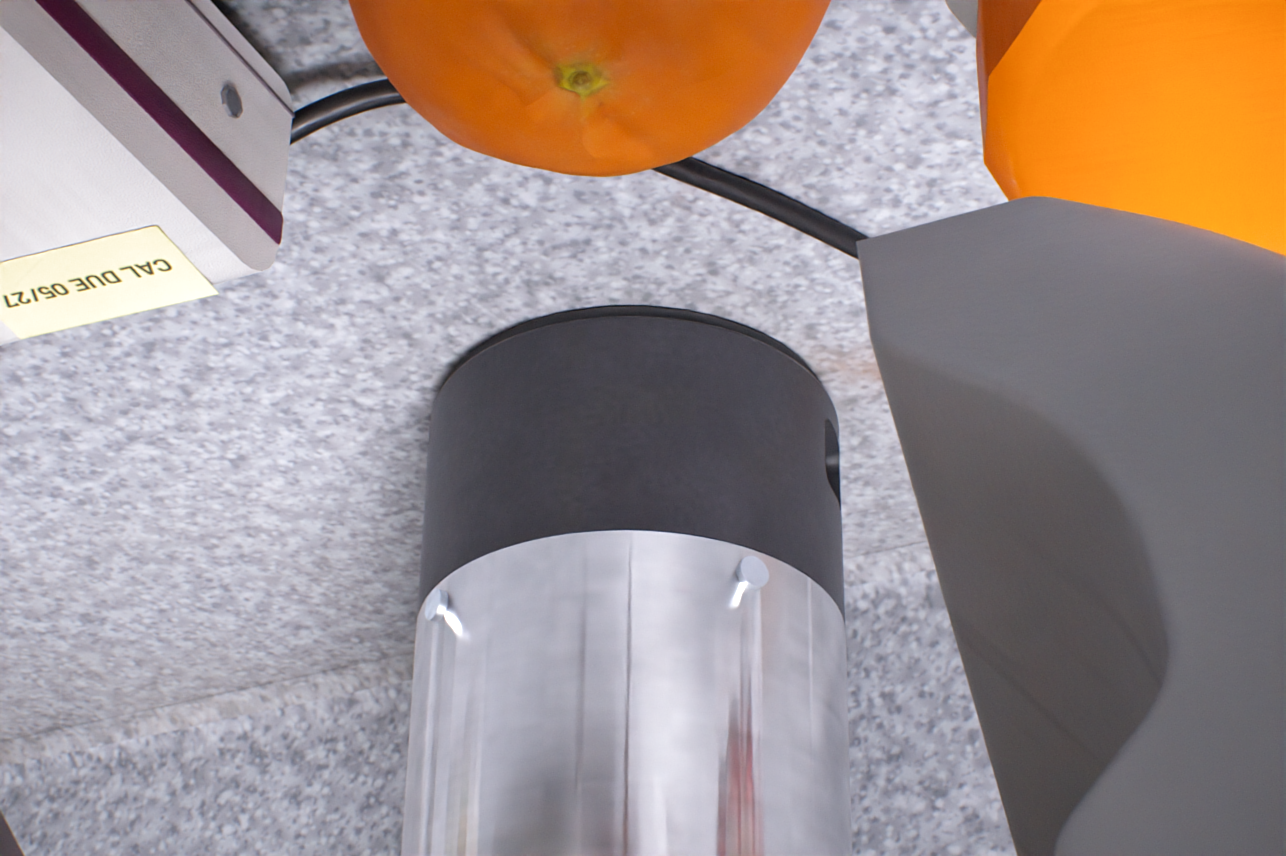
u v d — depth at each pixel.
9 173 0.347
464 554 0.432
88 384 0.470
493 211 0.425
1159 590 0.108
